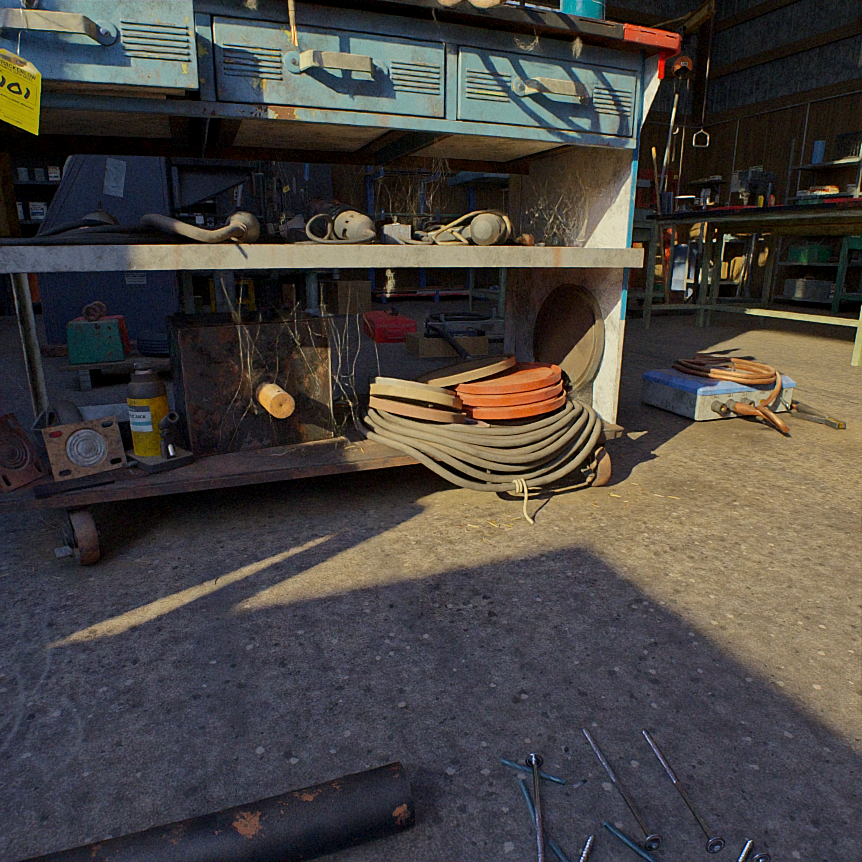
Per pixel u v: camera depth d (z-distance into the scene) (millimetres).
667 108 8489
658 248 8837
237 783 632
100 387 2558
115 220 1204
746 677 794
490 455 1238
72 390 2501
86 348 2486
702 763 657
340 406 1617
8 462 1041
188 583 1026
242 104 980
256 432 1251
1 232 1288
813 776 635
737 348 3723
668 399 2141
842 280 6372
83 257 929
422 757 669
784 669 809
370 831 545
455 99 1103
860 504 1357
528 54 1130
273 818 527
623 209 1359
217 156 1406
